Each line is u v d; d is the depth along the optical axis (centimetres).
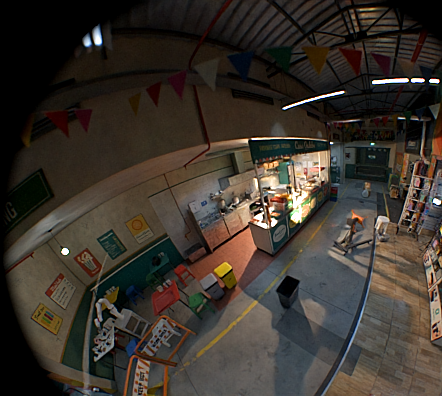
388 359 86.6
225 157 395.9
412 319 110.9
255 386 107.2
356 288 200.9
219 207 412.4
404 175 405.0
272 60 131.5
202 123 121.5
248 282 274.4
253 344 162.2
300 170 590.0
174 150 114.5
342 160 666.4
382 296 167.8
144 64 47.4
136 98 50.1
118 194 204.0
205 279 232.4
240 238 432.4
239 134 167.3
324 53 34.4
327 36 75.7
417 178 182.7
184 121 109.2
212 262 353.1
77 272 139.7
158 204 287.5
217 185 406.7
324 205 522.8
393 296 158.0
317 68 41.6
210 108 123.2
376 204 445.5
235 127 158.6
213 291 230.6
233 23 50.5
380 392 57.3
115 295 187.8
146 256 287.1
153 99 53.1
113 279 217.7
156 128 91.4
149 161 103.9
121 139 70.4
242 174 388.1
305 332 163.9
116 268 224.4
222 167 400.1
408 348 82.6
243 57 41.4
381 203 444.2
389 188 515.5
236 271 309.1
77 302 108.3
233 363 138.2
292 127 250.6
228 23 49.4
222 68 105.0
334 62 139.4
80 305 112.5
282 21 54.0
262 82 153.4
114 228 211.5
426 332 82.6
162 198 291.7
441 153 109.8
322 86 239.2
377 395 56.0
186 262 372.5
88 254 163.4
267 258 328.4
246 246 388.7
